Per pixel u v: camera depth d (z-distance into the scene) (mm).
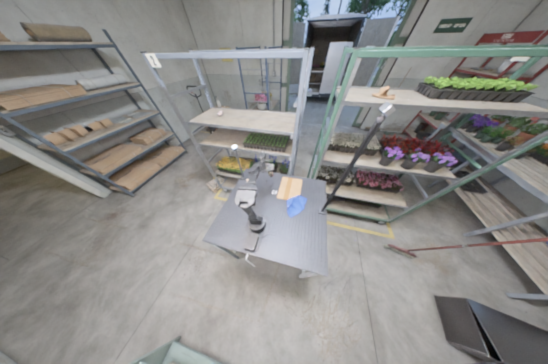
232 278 1461
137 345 1144
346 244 1687
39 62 1531
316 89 5723
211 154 3138
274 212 1002
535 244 1422
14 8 1358
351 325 1203
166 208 2110
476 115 2079
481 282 1400
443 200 2124
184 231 1843
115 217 2014
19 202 2245
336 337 1156
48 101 1372
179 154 2978
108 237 1803
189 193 2317
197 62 1286
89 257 1634
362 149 529
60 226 1927
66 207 2157
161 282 1448
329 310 1273
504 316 1023
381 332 1171
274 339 1154
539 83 1795
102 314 1281
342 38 5722
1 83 1368
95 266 1565
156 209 2101
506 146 1613
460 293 1342
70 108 1788
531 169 1428
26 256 1654
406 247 1650
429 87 885
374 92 1020
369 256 1588
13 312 1302
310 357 1085
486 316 1016
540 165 1470
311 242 847
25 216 2054
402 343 1127
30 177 2683
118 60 2123
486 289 1360
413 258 1565
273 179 1247
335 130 3886
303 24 3959
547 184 1278
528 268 1275
